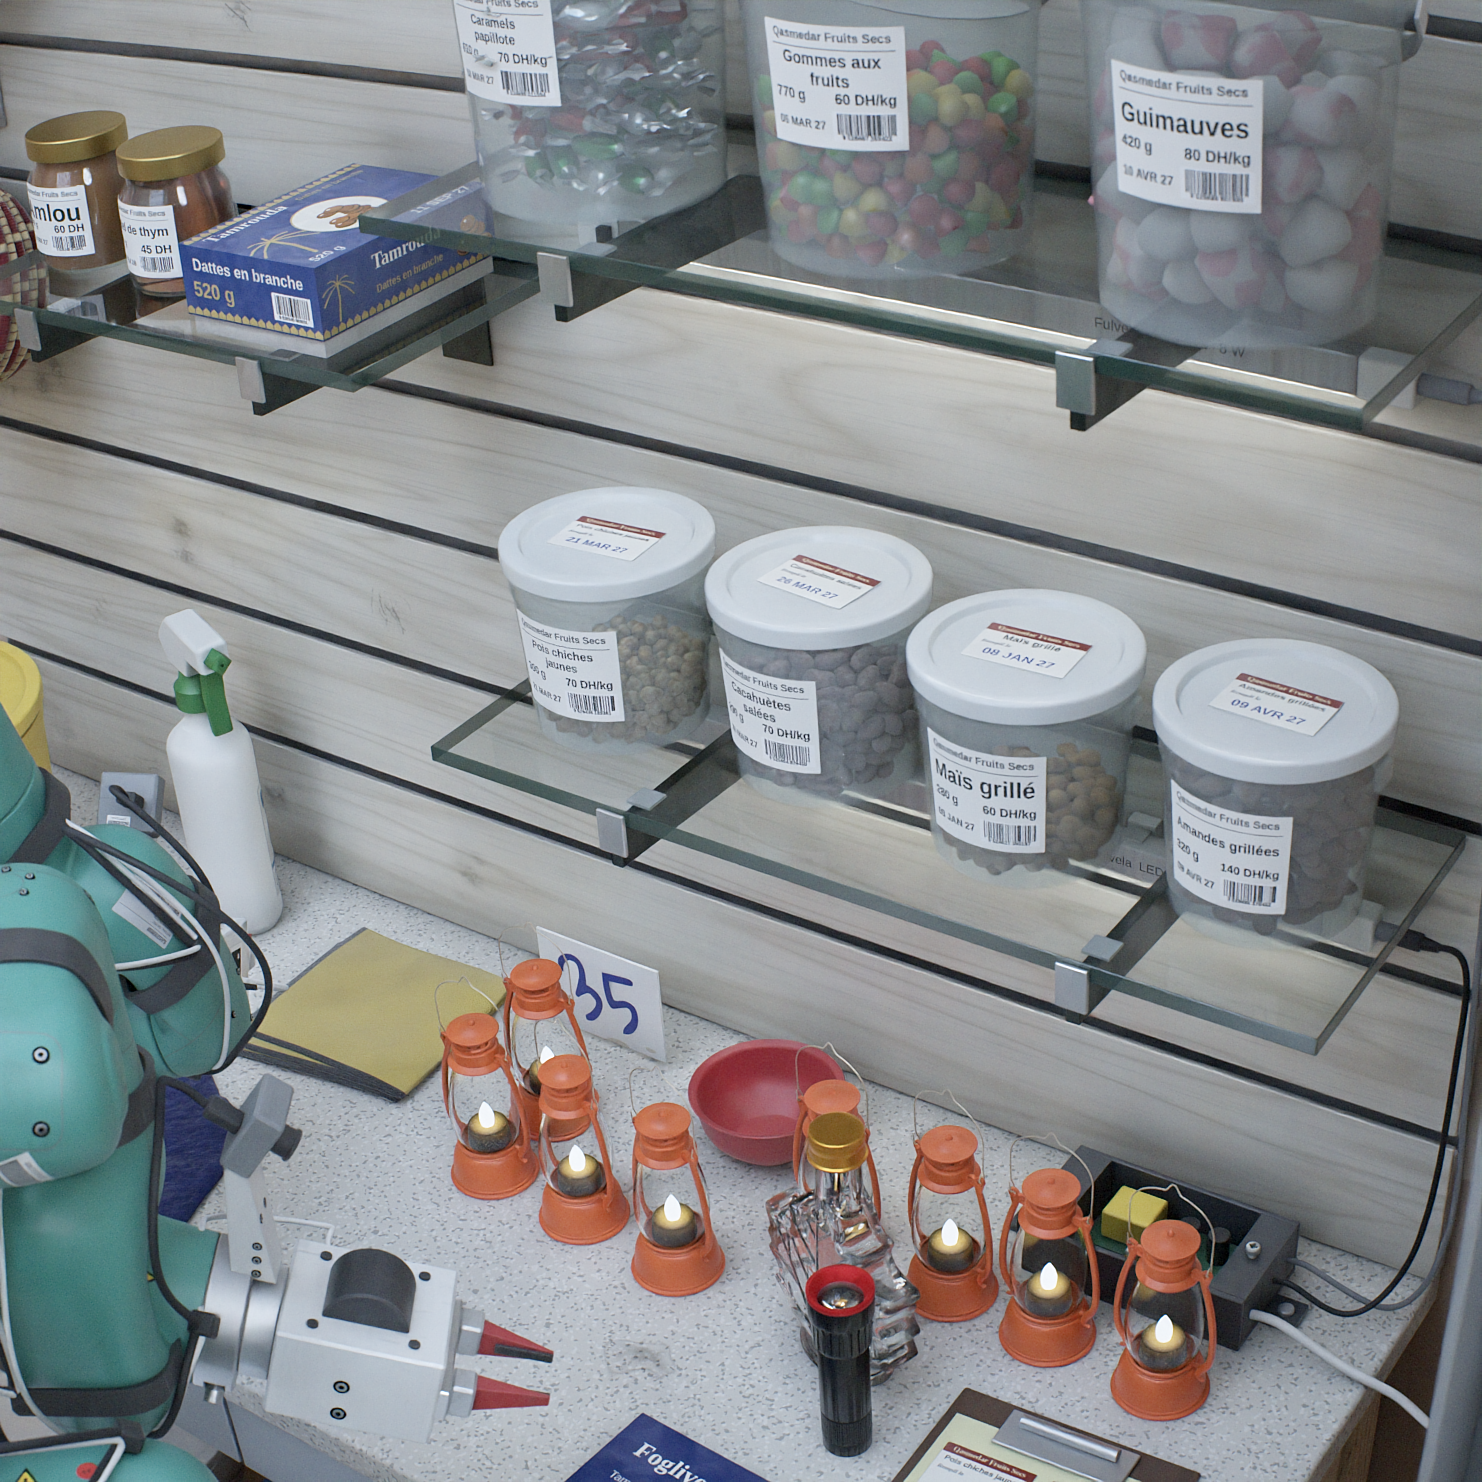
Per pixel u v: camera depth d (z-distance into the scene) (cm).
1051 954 120.6
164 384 173.2
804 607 129.2
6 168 174.7
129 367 174.7
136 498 181.3
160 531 181.4
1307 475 123.3
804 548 134.9
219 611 181.5
